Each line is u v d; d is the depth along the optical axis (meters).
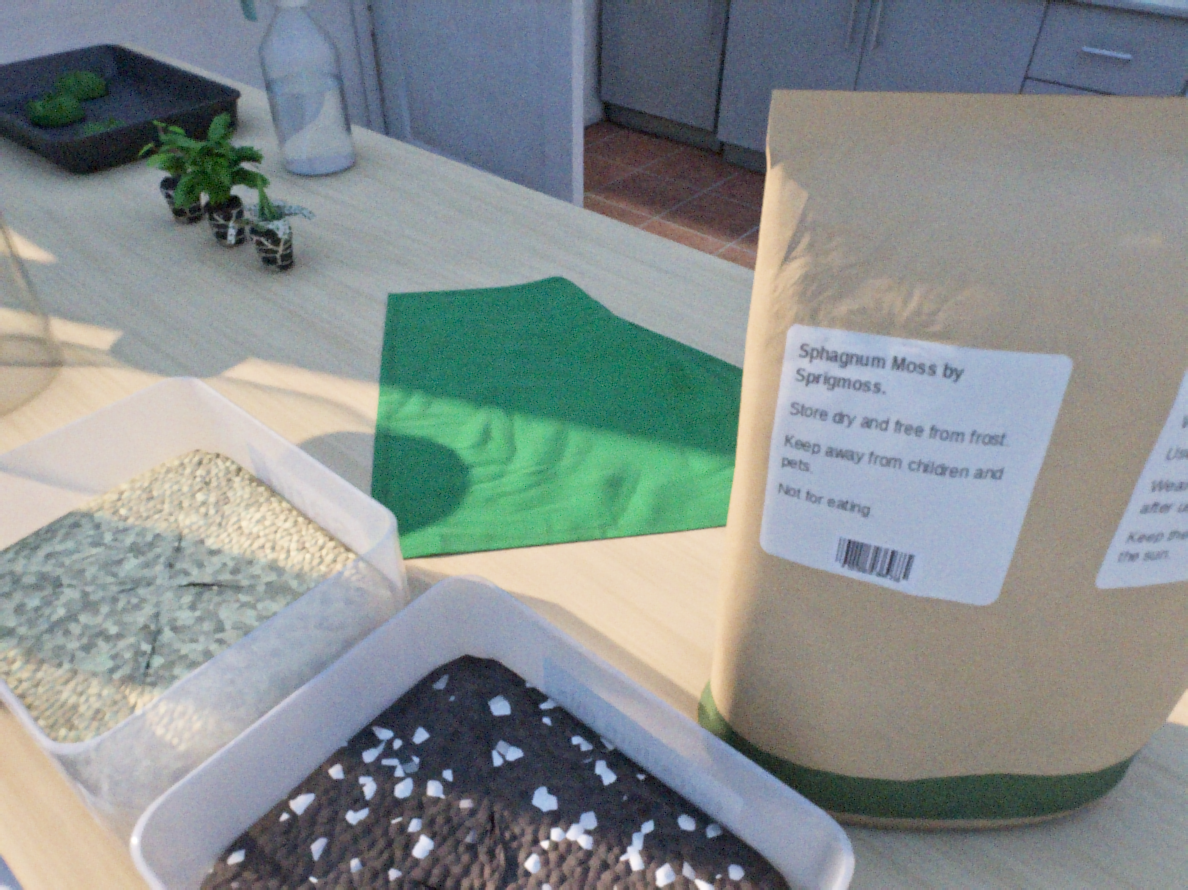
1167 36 2.186
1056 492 0.245
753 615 0.301
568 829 0.289
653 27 3.200
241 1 0.763
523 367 0.605
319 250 0.742
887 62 2.661
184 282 0.695
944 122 0.209
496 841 0.285
